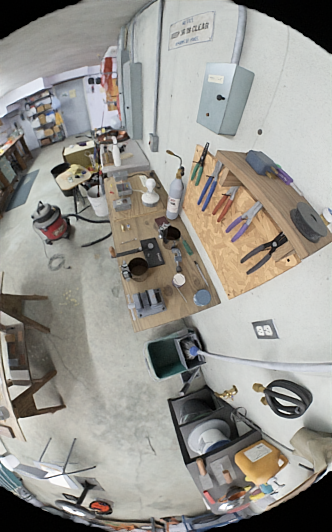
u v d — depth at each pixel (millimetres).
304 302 257
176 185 667
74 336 1335
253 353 476
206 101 274
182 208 836
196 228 701
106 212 2018
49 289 1540
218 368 843
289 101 127
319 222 148
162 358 1221
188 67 289
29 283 1553
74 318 1419
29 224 1986
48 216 1459
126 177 1012
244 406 547
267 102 172
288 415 215
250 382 500
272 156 242
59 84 2186
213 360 908
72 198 2247
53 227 1565
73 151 1854
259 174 216
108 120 3941
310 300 240
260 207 302
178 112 508
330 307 188
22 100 1983
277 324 351
